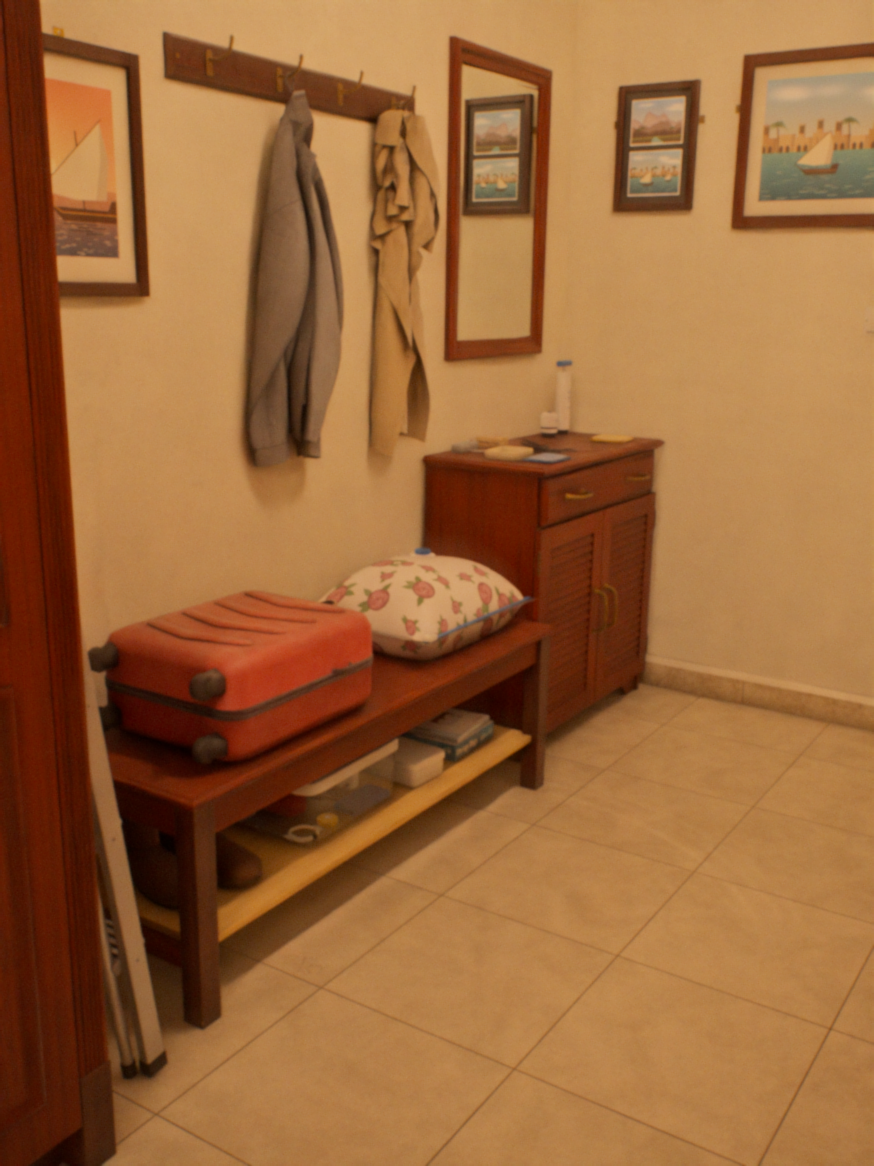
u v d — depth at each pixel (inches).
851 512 138.94
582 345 153.61
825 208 133.13
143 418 94.84
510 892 102.66
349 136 111.39
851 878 106.15
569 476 127.29
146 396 94.76
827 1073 79.42
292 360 104.53
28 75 54.78
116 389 92.01
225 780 81.21
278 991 87.63
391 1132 73.16
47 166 56.36
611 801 121.41
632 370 150.49
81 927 65.83
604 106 145.39
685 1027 84.15
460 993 87.77
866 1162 71.30
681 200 142.01
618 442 142.87
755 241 138.64
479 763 115.10
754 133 135.73
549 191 145.67
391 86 115.69
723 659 151.73
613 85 144.22
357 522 121.91
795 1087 77.96
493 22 129.33
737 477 145.73
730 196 139.17
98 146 86.58
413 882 104.11
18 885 61.03
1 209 54.42
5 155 54.17
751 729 142.25
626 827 115.55
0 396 55.90
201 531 102.49
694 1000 87.39
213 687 80.27
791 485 142.22
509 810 118.90
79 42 83.28
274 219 100.45
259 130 101.07
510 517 125.00
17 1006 62.44
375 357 118.37
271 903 88.67
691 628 153.31
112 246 89.06
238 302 102.08
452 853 109.60
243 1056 80.16
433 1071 78.94
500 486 124.89
